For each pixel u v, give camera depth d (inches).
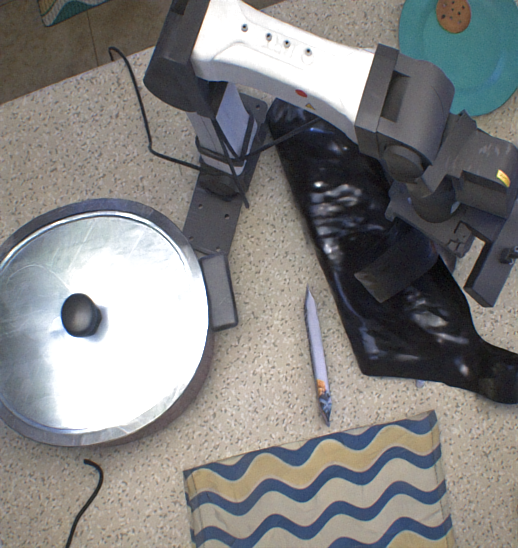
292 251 49.56
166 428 48.29
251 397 48.48
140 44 89.28
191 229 49.37
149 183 50.17
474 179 32.39
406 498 47.51
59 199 50.10
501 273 35.46
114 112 50.77
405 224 43.22
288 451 47.95
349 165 47.52
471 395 48.37
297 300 49.19
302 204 48.55
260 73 31.90
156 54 33.51
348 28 51.35
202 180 46.30
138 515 47.65
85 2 89.85
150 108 50.78
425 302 48.33
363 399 48.41
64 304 40.09
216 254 43.80
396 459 47.78
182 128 50.59
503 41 50.87
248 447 48.11
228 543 47.27
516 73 50.33
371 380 48.55
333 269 47.98
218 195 49.62
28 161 50.43
